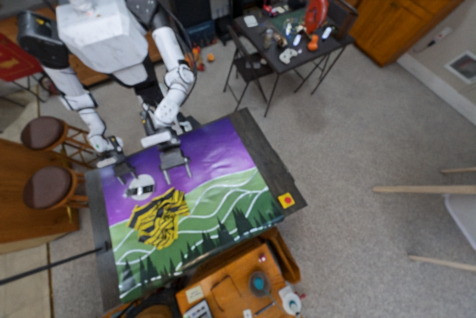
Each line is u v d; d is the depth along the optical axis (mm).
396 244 1393
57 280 1368
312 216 1492
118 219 851
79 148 1589
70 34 496
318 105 1930
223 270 860
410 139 1740
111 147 802
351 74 2088
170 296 1045
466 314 1217
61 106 2032
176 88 615
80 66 1799
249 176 914
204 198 877
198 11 1926
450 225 1434
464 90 1748
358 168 1642
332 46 1287
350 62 2164
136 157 975
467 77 1689
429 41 1818
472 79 1662
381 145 1725
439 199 1514
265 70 1551
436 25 1724
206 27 2108
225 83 2093
